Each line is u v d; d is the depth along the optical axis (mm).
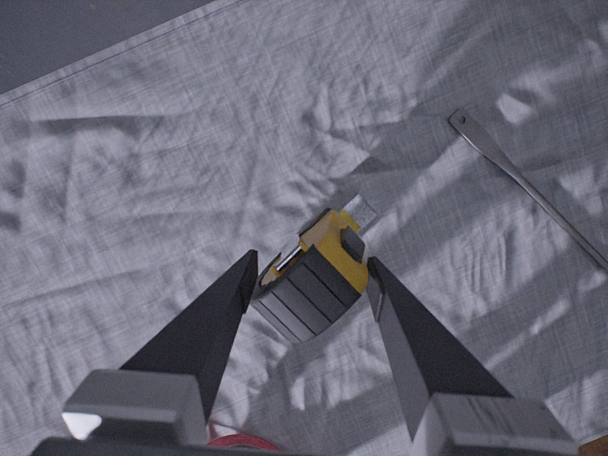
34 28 930
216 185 186
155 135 180
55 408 202
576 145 194
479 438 62
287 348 204
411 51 181
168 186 185
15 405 200
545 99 189
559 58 186
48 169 180
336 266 125
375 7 176
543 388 219
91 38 942
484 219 198
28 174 180
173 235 189
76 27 935
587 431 226
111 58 173
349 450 218
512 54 184
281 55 177
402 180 192
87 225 186
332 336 205
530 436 62
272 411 210
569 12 182
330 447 217
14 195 181
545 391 219
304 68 179
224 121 181
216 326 94
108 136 179
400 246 198
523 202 198
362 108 184
